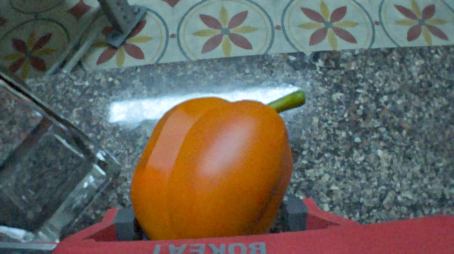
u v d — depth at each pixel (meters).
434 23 1.364
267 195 0.154
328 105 0.237
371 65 0.248
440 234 0.114
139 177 0.157
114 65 1.328
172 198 0.147
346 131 0.230
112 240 0.154
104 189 0.220
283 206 0.170
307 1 1.415
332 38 1.343
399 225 0.123
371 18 1.377
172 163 0.154
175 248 0.116
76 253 0.113
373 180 0.217
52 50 1.369
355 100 0.238
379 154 0.223
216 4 1.420
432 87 0.240
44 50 1.372
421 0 1.411
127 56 1.341
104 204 0.217
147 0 1.443
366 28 1.358
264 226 0.163
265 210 0.160
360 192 0.215
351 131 0.230
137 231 0.167
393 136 0.227
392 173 0.218
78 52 1.278
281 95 0.241
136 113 0.239
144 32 1.381
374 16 1.380
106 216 0.160
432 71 0.245
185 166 0.150
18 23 1.435
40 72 1.332
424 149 0.223
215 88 0.244
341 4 1.406
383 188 0.215
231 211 0.144
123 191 0.220
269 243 0.118
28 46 1.384
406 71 0.245
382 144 0.226
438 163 0.219
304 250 0.112
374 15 1.382
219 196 0.143
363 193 0.214
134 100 0.243
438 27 1.356
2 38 1.409
